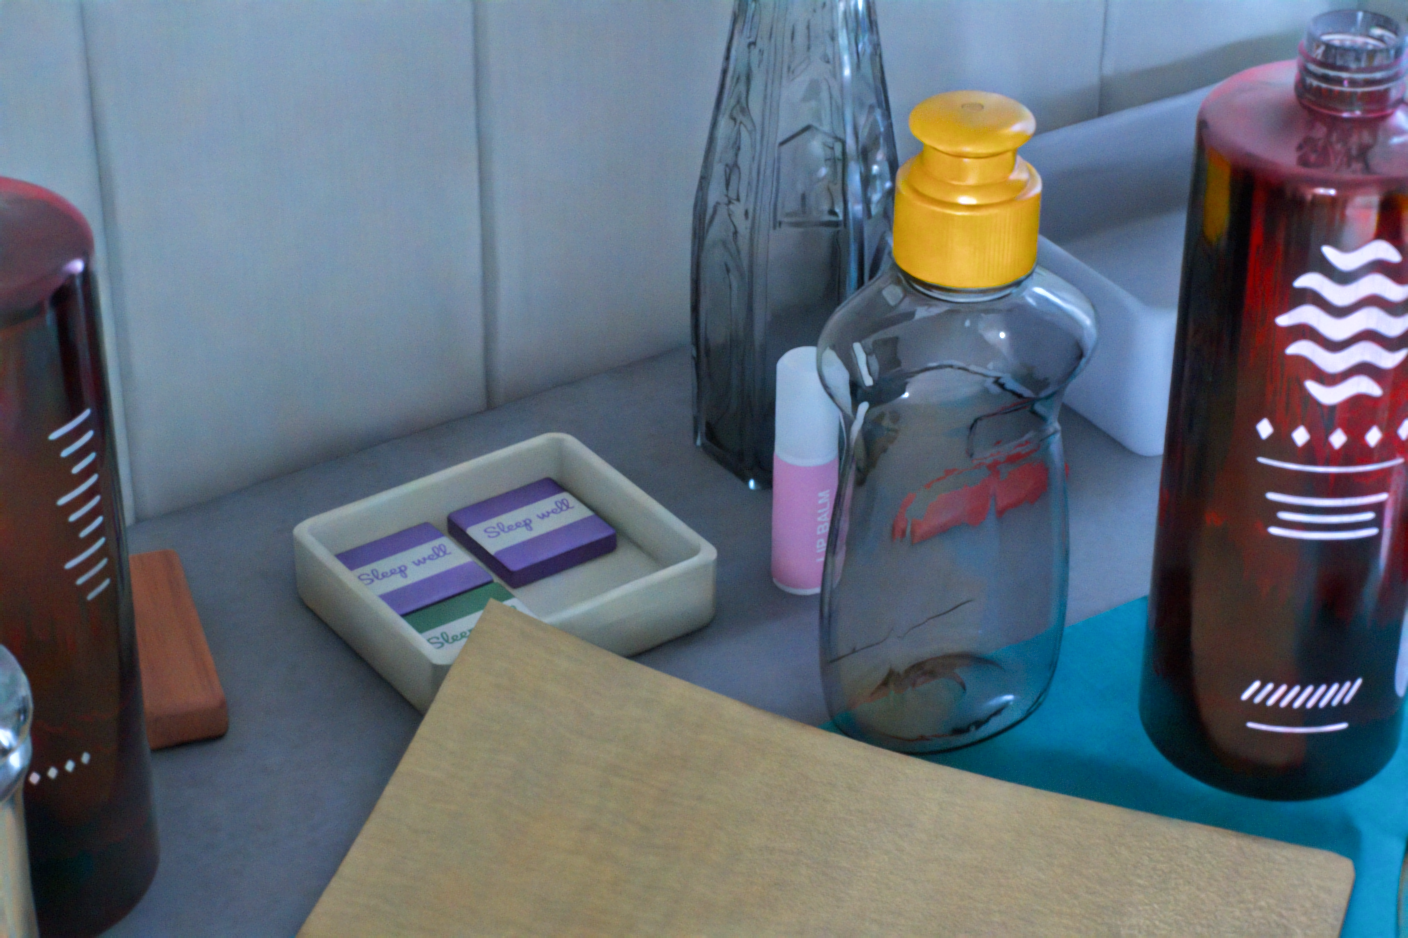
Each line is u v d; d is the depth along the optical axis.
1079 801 0.735
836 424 0.793
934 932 0.695
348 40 0.824
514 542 0.815
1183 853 0.719
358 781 0.748
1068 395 0.891
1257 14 1.017
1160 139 0.965
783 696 0.778
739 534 0.839
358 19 0.823
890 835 0.723
